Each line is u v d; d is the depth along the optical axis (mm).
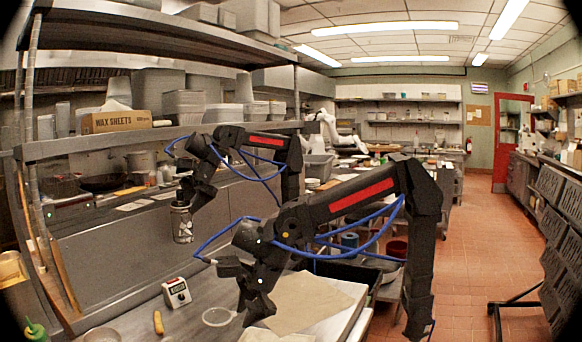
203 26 944
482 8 2656
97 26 691
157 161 3728
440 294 1981
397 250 2059
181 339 580
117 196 2244
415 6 3099
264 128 1362
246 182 1216
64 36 701
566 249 833
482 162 6723
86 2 514
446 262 2500
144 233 759
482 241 2814
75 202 1861
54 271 507
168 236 845
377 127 5434
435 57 5710
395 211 466
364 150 3572
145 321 629
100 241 620
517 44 3645
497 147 4551
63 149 539
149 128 826
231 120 1170
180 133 910
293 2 3259
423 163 3367
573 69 2193
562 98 2631
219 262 511
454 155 4144
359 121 5583
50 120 686
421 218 494
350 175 2198
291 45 5423
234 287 854
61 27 588
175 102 931
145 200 886
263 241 521
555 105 2930
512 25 2883
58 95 2320
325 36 4876
